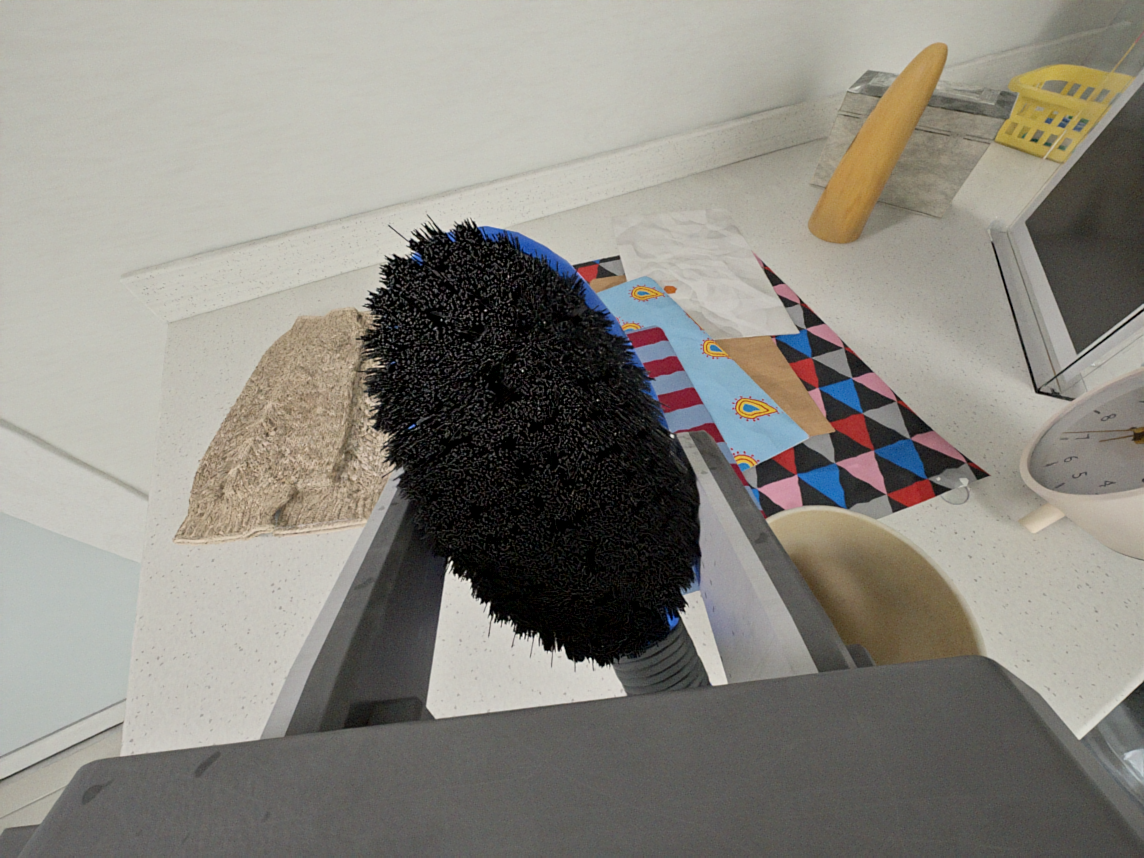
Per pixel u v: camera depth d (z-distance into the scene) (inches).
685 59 18.28
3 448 16.96
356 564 2.89
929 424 12.54
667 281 16.62
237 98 13.12
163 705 8.91
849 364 13.93
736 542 2.77
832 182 17.16
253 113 13.51
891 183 19.12
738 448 12.08
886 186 19.30
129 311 15.82
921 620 7.76
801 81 21.61
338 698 2.17
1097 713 8.42
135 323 16.18
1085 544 10.36
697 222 19.27
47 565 23.48
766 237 18.51
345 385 13.37
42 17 10.60
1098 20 28.44
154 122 12.70
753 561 2.63
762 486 11.45
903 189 19.01
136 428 19.10
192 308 16.13
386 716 2.36
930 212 18.98
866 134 15.50
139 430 19.22
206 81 12.58
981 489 11.28
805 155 23.03
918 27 22.43
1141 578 9.87
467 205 17.97
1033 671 8.85
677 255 17.66
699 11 17.17
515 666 9.16
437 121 15.87
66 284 14.46
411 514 3.35
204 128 13.26
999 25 24.85
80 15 10.82
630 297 16.01
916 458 11.72
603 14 15.79
